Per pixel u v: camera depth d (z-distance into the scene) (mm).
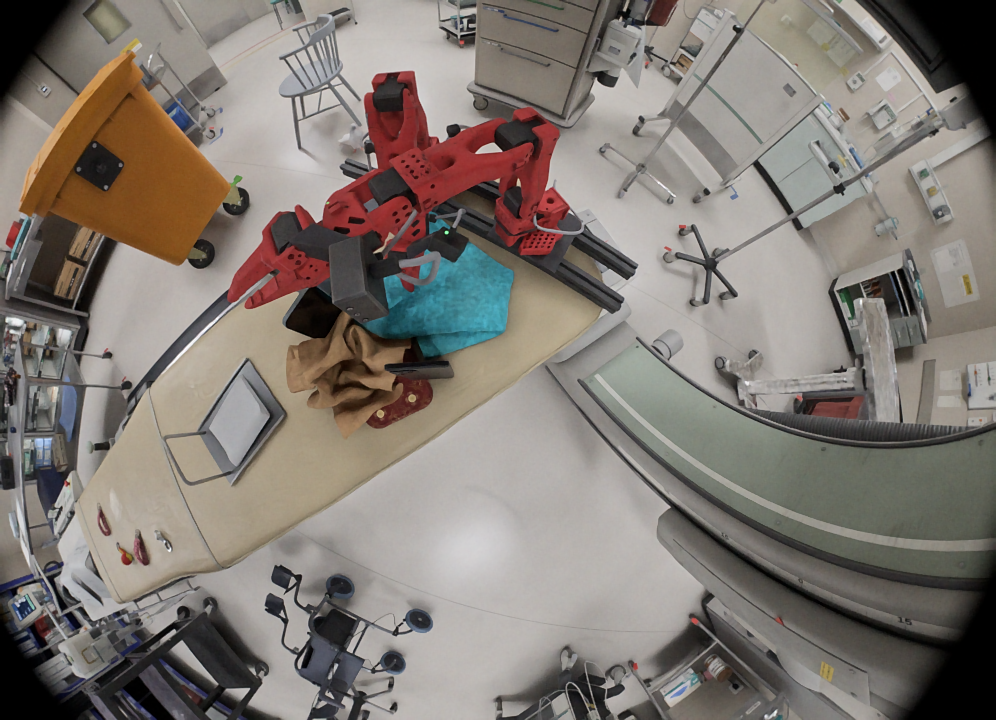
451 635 1130
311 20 1542
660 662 1132
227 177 1396
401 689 1036
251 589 1065
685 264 1488
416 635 1117
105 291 1198
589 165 1537
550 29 810
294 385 375
